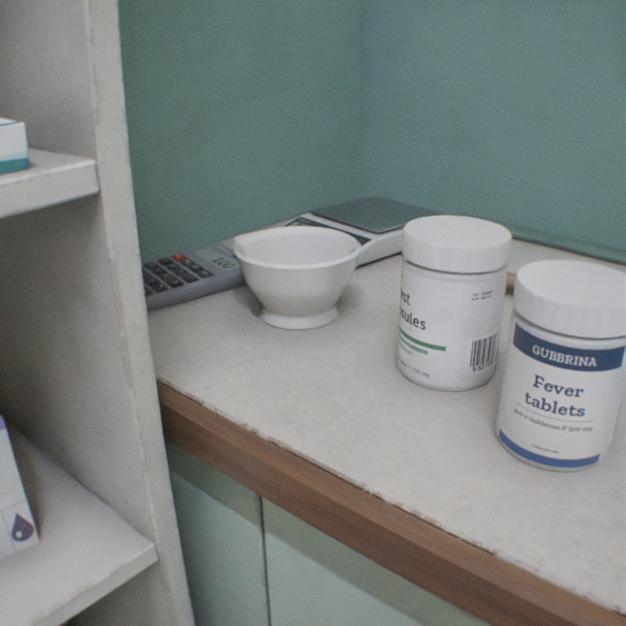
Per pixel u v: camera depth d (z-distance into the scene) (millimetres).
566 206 810
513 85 800
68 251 413
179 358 537
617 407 385
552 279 385
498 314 475
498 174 858
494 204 878
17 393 578
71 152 372
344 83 925
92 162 353
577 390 369
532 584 313
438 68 861
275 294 557
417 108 905
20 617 403
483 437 433
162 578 496
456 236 460
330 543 453
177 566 500
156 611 534
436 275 452
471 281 449
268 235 625
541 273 394
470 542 346
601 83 726
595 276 390
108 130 352
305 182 920
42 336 490
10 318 527
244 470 436
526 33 764
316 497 393
